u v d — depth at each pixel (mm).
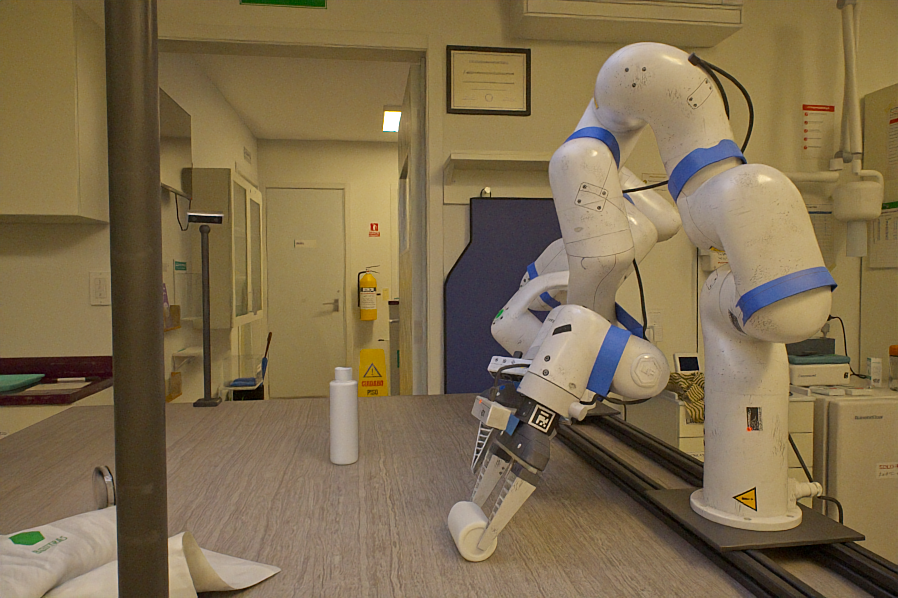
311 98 4301
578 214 754
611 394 2362
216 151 4023
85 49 1886
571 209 759
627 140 842
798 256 642
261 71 3736
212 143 3921
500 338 1011
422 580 671
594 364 749
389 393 4342
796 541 682
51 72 1806
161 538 238
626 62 700
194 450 1184
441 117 2228
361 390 5481
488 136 2265
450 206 2256
